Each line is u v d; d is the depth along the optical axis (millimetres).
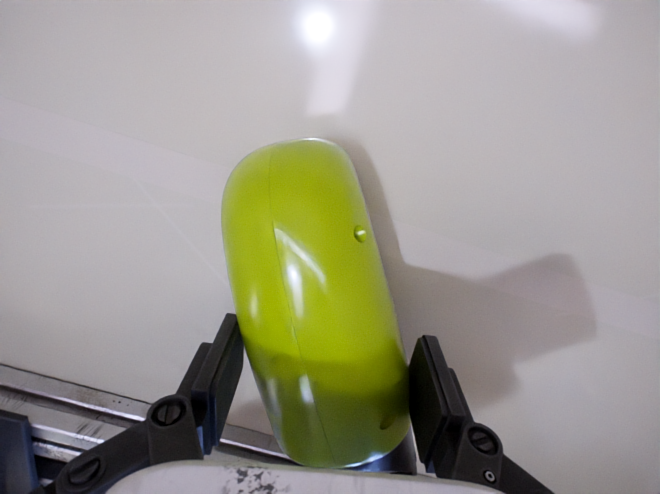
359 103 181
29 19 174
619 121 177
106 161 204
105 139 198
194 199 211
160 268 236
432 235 212
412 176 197
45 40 177
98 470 88
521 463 303
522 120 180
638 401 262
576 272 217
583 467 300
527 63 168
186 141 196
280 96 182
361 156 193
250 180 115
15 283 249
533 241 209
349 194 119
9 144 203
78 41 177
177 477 72
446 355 254
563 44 164
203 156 199
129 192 212
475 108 179
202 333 259
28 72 185
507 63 169
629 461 293
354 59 172
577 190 194
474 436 107
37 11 172
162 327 259
